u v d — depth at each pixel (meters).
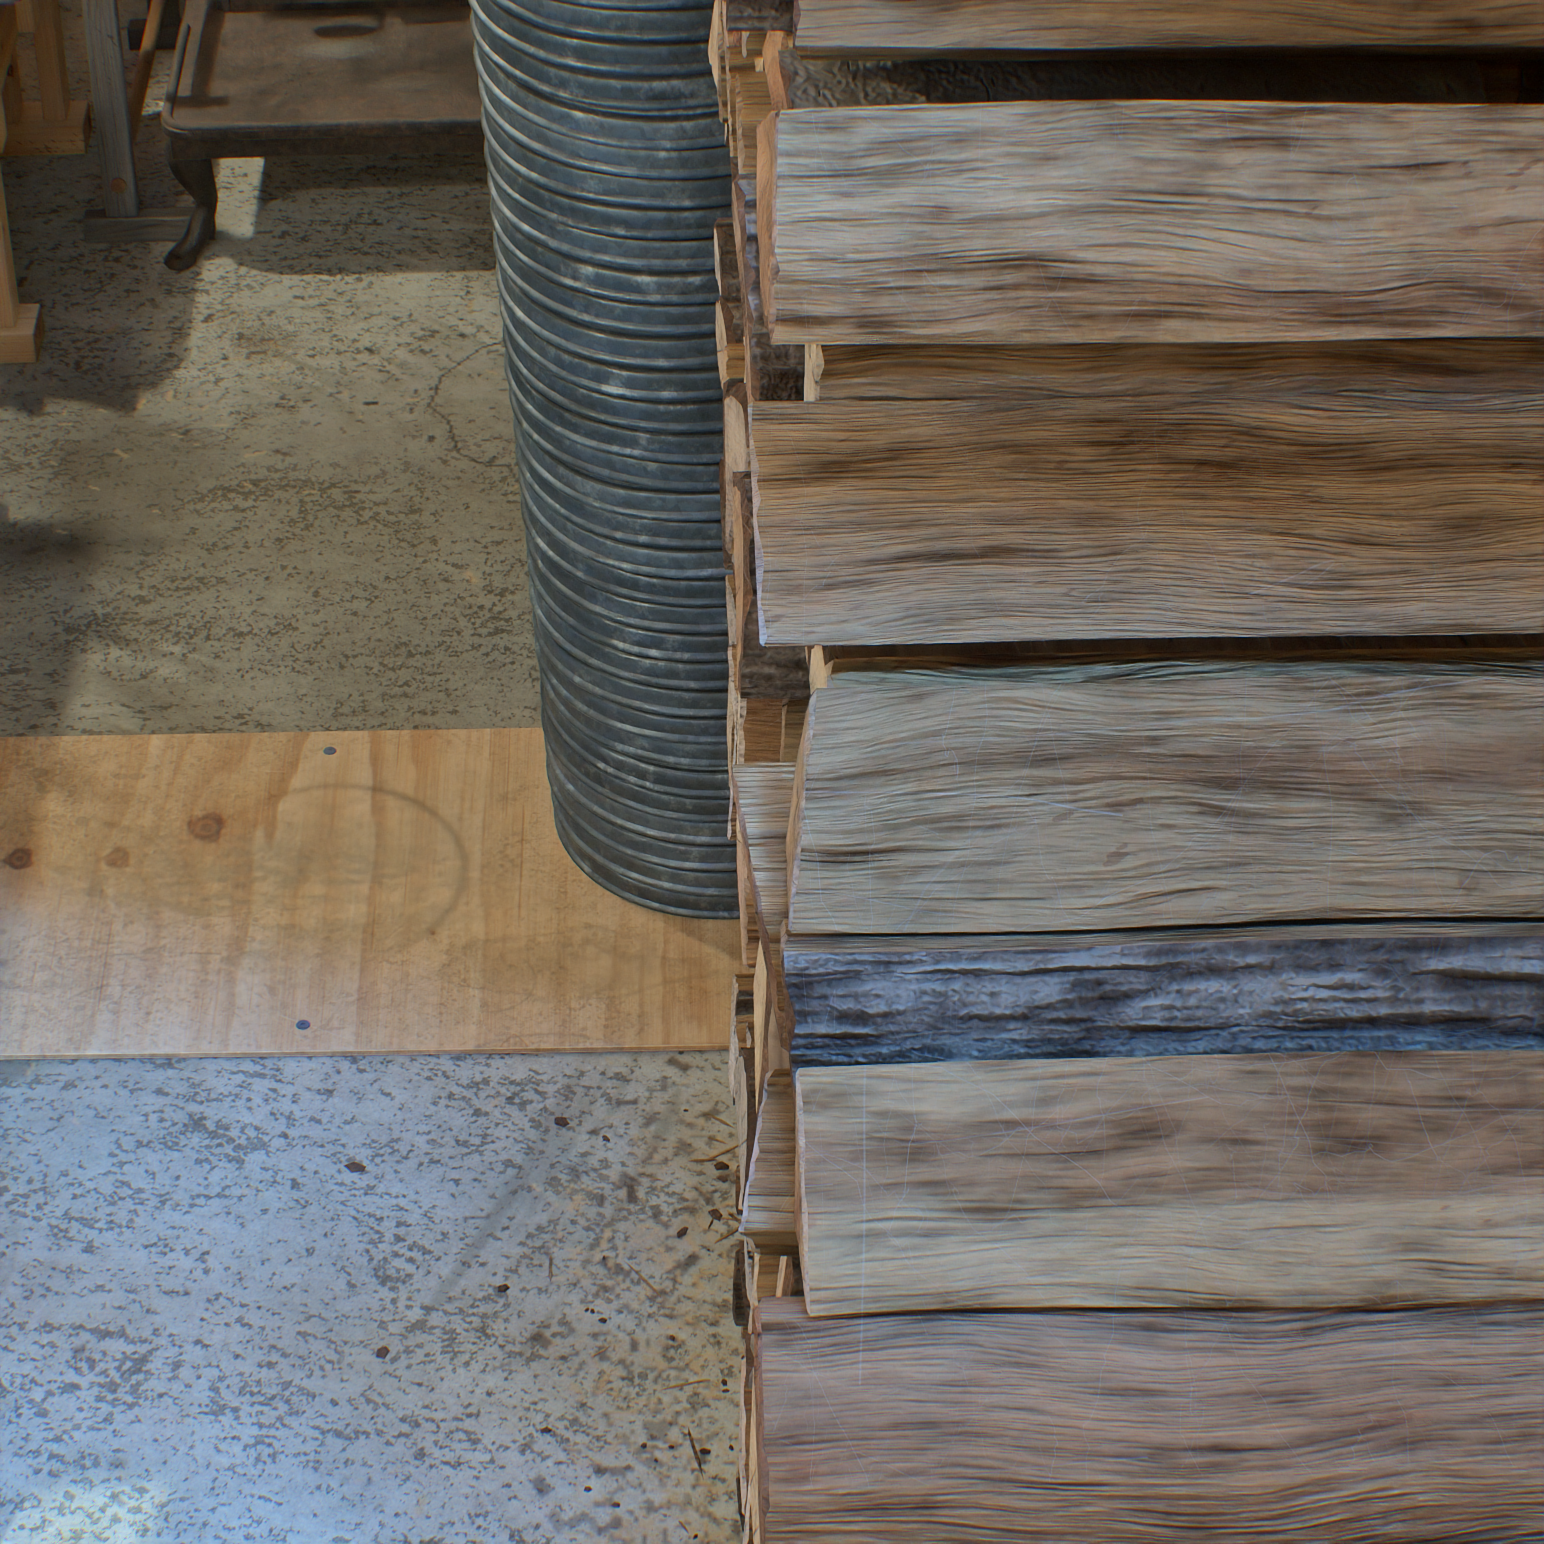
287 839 3.376
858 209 1.398
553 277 2.929
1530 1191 1.320
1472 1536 1.308
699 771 3.199
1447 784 1.356
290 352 3.991
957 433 1.419
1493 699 1.356
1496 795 1.357
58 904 3.310
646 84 2.786
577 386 2.988
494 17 2.825
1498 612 1.375
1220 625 1.372
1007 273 1.402
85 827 3.389
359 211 4.208
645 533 3.047
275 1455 2.845
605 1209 3.043
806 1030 1.347
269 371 3.964
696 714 3.152
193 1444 2.852
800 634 1.368
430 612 3.644
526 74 2.825
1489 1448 1.295
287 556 3.714
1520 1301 1.319
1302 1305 1.308
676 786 3.207
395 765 3.454
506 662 3.585
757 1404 1.327
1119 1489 1.290
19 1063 3.170
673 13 2.750
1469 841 1.357
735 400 1.783
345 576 3.689
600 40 2.774
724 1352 2.925
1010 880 1.355
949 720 1.353
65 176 4.274
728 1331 2.942
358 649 3.601
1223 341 1.406
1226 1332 1.313
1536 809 1.357
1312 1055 1.331
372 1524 2.794
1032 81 1.557
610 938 3.275
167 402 3.921
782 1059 1.681
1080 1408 1.301
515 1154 3.090
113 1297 2.968
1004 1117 1.325
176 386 3.944
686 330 2.916
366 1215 3.037
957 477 1.410
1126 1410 1.300
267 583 3.681
